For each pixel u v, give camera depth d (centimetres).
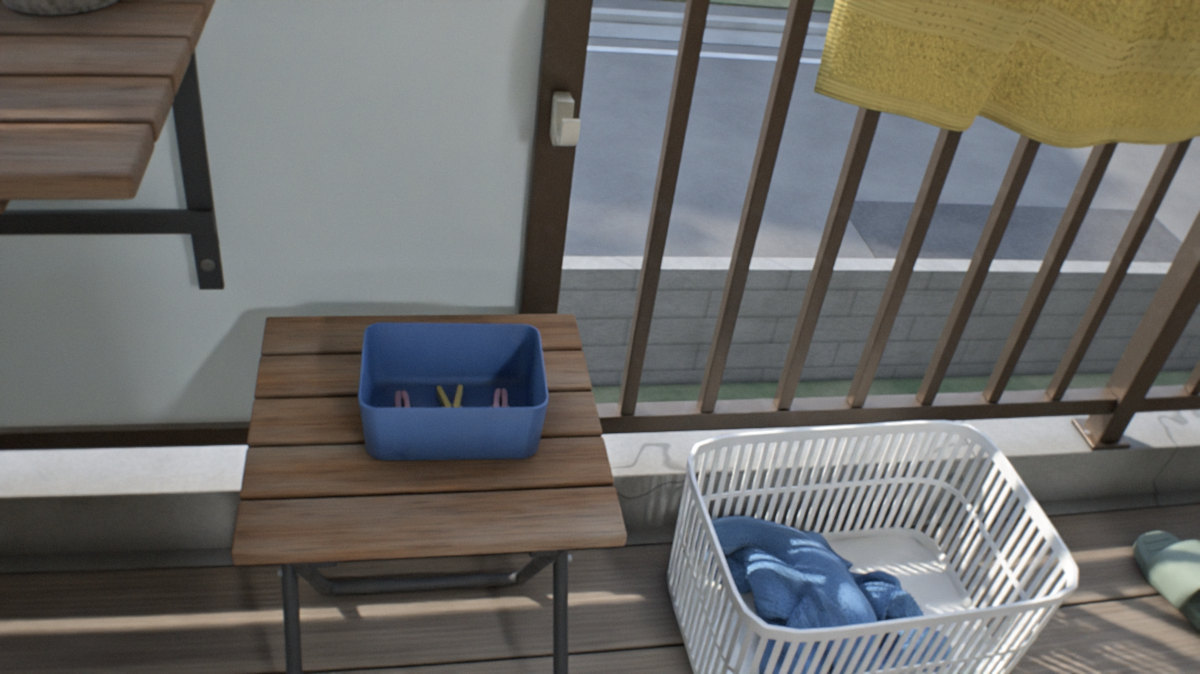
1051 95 56.8
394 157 94.5
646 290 109.4
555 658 102.5
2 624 106.7
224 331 103.4
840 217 107.8
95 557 115.9
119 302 98.8
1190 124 59.7
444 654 112.3
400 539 74.9
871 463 125.4
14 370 101.5
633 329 113.3
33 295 96.3
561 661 102.3
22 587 110.9
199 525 116.7
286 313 103.4
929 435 124.4
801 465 130.0
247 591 115.3
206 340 103.7
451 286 105.1
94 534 114.6
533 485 81.3
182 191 92.5
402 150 94.2
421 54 88.5
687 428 123.8
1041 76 56.6
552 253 102.7
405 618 115.4
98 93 53.7
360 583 116.5
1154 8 55.5
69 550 115.6
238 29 83.9
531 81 92.1
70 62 56.3
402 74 89.4
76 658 105.0
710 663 108.0
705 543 107.2
